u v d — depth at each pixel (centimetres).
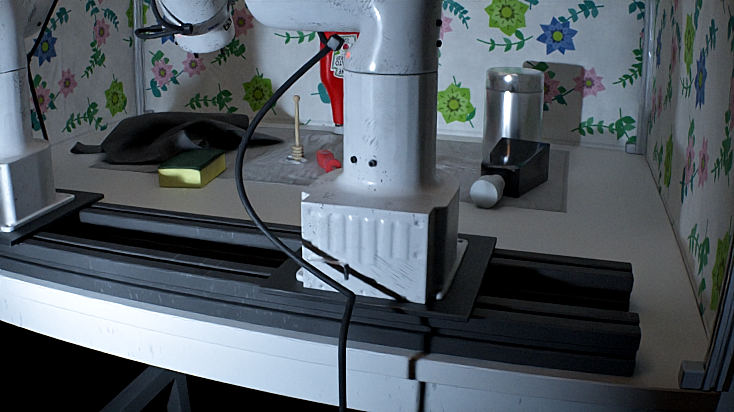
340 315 57.4
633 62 118.2
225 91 144.7
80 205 76.5
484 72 127.4
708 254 60.5
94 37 131.9
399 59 52.2
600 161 115.7
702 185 66.4
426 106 54.6
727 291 45.0
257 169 108.1
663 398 49.1
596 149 124.2
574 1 118.0
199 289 60.2
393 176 55.4
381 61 52.4
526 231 82.4
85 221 76.3
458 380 53.9
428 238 52.1
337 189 57.1
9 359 200.2
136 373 199.8
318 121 140.6
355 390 58.4
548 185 100.9
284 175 104.8
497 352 53.4
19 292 67.1
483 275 59.0
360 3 51.5
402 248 52.6
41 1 73.3
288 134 132.4
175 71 146.8
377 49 52.2
